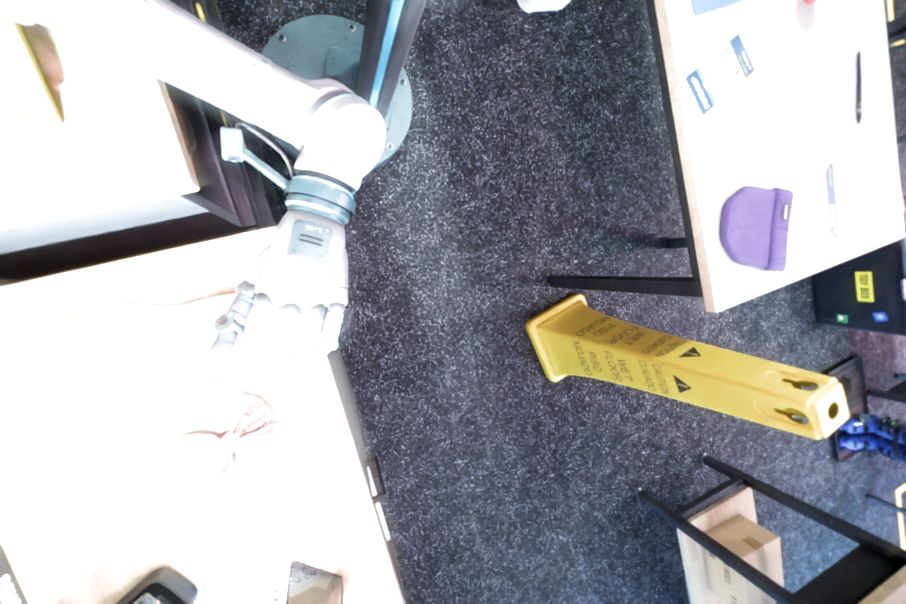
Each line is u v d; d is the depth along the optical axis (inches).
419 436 57.72
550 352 60.57
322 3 50.41
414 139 55.04
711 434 76.03
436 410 58.31
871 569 49.93
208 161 23.78
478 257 59.01
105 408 16.17
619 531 70.34
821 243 38.83
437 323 57.60
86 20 9.08
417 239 55.97
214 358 10.99
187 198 15.86
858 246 40.64
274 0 48.70
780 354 80.82
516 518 63.60
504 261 60.37
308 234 12.44
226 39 10.70
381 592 20.27
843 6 37.89
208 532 17.60
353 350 54.08
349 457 19.38
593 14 62.77
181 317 16.67
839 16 37.79
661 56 34.54
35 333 15.20
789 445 83.28
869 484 92.92
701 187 33.64
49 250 18.07
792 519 84.94
